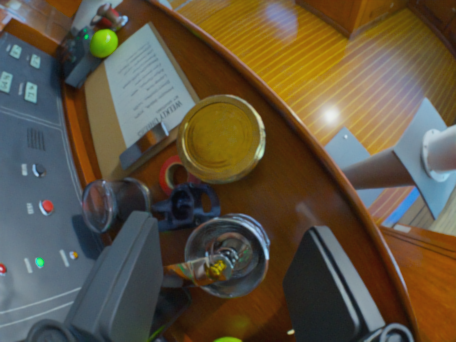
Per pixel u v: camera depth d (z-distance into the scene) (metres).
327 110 1.061
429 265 0.358
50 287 0.143
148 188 0.292
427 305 0.245
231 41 1.279
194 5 1.436
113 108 0.332
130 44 0.344
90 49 0.315
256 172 0.253
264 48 1.204
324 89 1.074
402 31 0.876
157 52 0.314
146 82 0.312
